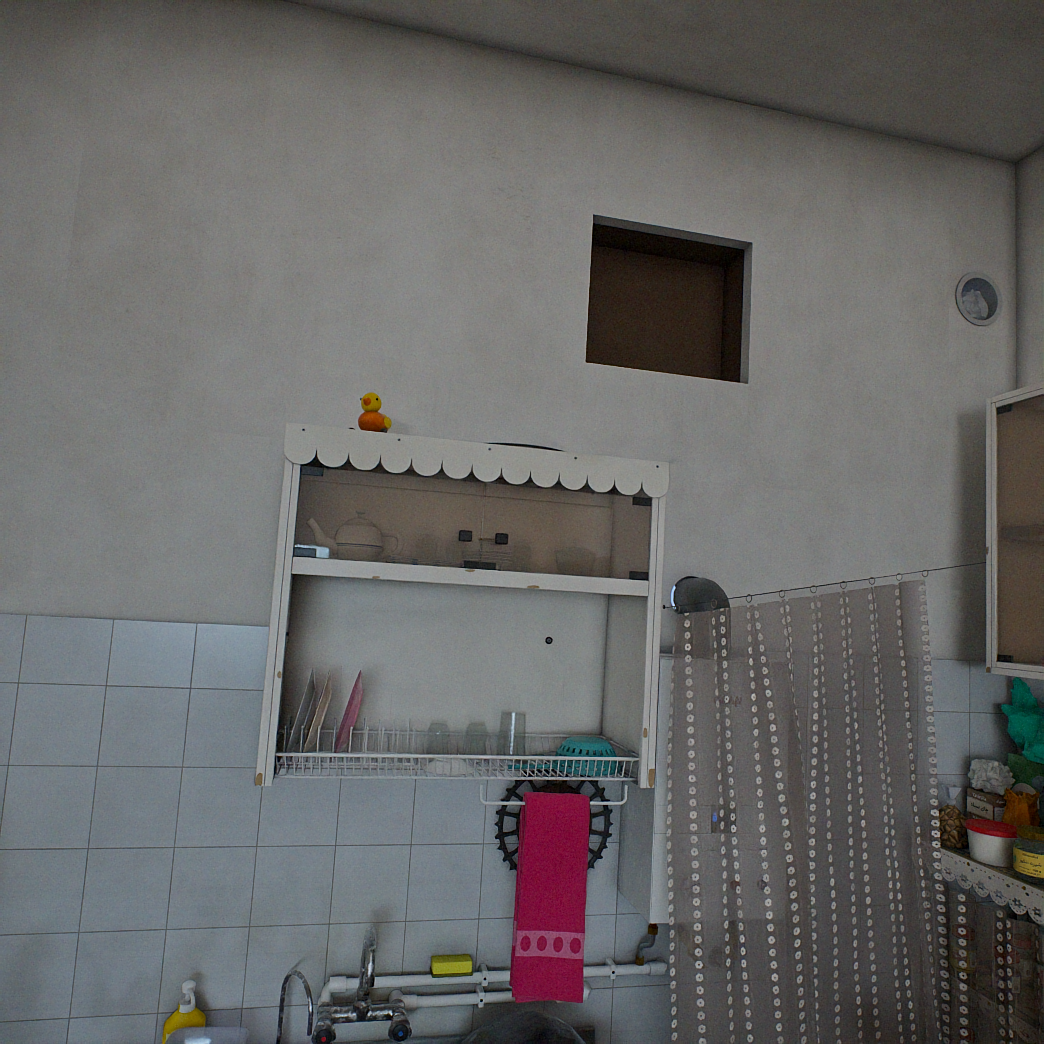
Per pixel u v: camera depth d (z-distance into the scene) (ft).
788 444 6.779
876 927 6.554
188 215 5.779
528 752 5.970
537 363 6.311
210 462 5.668
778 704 5.670
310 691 5.063
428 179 6.230
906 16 5.869
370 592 5.798
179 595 5.544
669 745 5.309
